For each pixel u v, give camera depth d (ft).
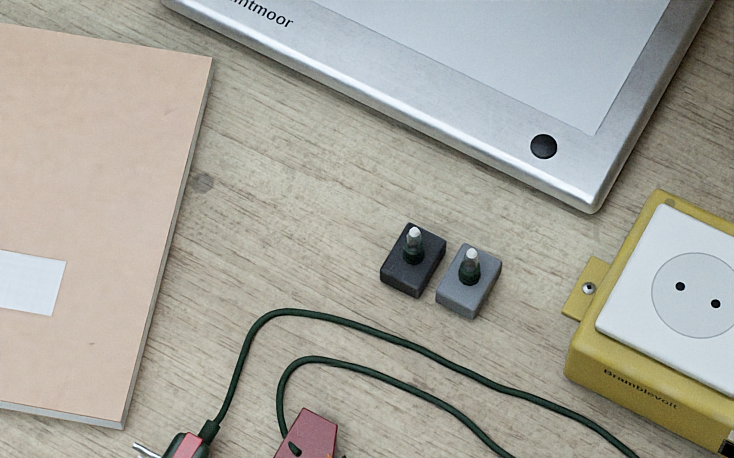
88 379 3.494
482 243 3.663
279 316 3.601
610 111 3.704
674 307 3.387
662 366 3.374
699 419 3.377
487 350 3.570
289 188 3.714
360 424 3.510
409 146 3.752
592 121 3.691
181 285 3.629
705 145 3.750
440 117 3.698
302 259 3.650
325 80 3.757
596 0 3.805
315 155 3.744
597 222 3.681
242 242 3.666
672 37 3.774
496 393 3.535
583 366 3.446
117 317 3.546
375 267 3.643
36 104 3.735
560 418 3.514
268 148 3.751
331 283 3.629
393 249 3.602
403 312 3.603
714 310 3.384
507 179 3.720
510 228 3.676
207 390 3.539
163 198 3.648
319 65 3.748
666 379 3.363
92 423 3.500
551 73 3.736
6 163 3.681
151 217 3.632
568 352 3.446
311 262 3.648
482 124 3.692
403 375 3.550
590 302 3.596
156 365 3.561
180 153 3.689
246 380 3.547
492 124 3.692
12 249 3.605
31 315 3.548
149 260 3.594
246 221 3.685
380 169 3.731
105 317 3.546
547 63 3.745
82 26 3.869
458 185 3.715
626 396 3.460
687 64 3.827
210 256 3.654
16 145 3.698
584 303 3.595
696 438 3.456
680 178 3.720
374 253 3.655
